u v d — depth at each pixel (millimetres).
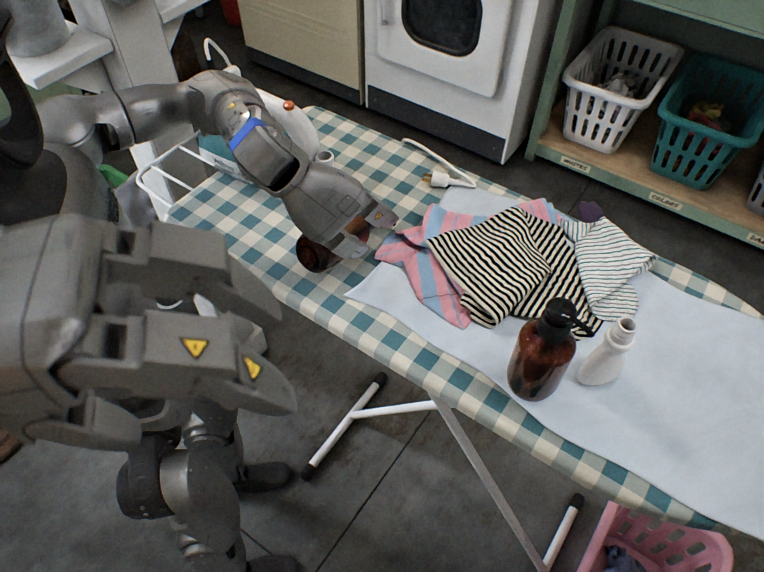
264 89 2634
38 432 259
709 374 691
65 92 2284
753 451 629
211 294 263
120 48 886
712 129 1824
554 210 858
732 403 667
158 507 781
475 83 2030
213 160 915
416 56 2105
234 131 593
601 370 650
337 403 1627
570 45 2264
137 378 207
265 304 284
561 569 1351
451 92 2162
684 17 2175
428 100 2255
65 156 579
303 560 1363
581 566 1155
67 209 536
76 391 209
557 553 1356
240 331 1588
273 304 294
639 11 2258
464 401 672
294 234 839
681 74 2033
